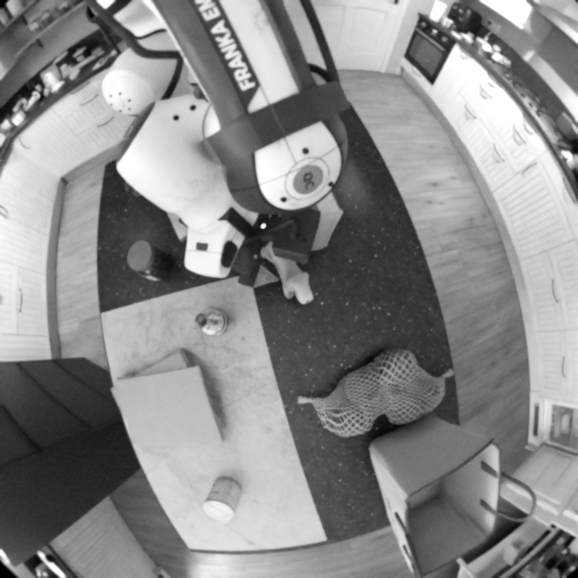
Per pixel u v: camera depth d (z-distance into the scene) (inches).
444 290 57.38
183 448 17.53
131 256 16.73
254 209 6.95
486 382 52.69
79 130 44.48
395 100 70.62
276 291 20.43
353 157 23.11
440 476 9.30
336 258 21.03
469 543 8.02
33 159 40.70
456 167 65.32
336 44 60.14
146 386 16.84
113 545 27.80
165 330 19.51
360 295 20.49
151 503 44.14
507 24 22.45
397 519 9.92
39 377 28.71
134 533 39.99
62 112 34.81
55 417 22.21
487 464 10.41
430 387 16.85
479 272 58.58
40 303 45.65
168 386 16.93
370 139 23.71
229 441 17.87
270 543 15.41
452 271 58.39
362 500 16.82
